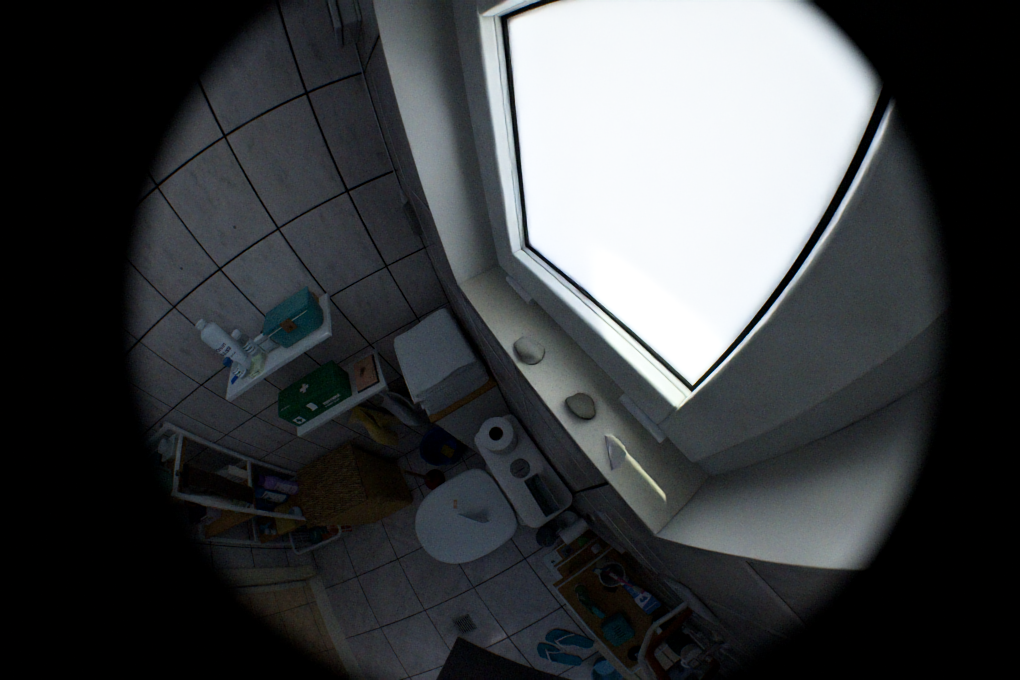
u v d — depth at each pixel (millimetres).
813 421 114
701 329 190
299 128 351
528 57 178
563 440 348
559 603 902
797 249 101
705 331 187
